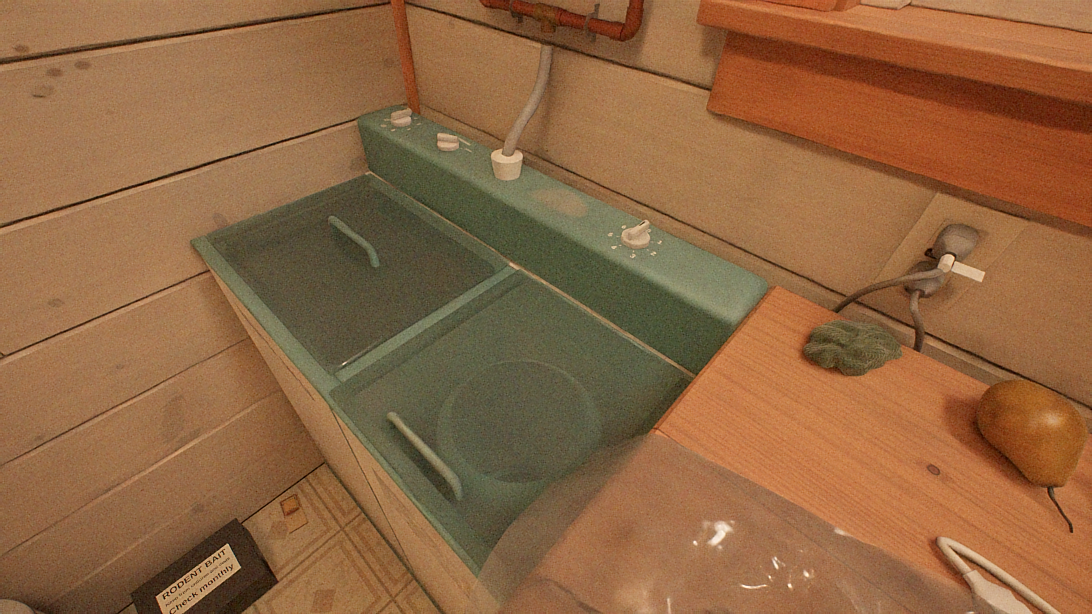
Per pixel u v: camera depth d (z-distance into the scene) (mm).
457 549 417
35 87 555
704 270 540
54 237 635
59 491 807
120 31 584
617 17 559
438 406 727
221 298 850
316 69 777
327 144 855
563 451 810
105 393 783
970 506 358
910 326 512
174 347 831
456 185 720
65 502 824
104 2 562
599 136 666
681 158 593
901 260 473
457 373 721
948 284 455
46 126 577
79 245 660
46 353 694
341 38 782
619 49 578
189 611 970
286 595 1067
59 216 628
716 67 509
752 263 598
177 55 636
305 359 571
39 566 847
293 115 786
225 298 856
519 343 826
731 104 502
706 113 542
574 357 721
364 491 852
